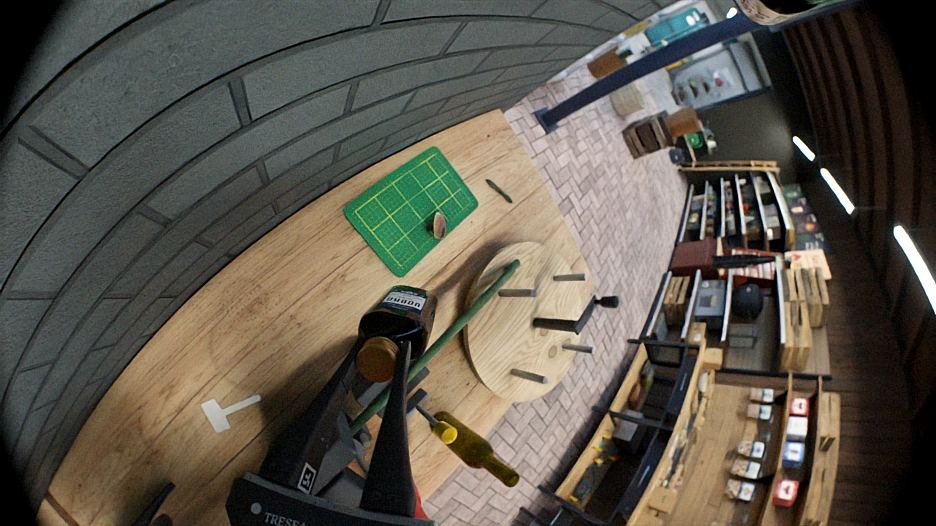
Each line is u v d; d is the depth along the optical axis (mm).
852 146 952
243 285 377
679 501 1410
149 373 261
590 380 2180
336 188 471
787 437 1016
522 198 722
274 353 400
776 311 1913
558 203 2030
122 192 85
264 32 89
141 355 256
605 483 1997
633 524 1153
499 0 183
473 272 626
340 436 286
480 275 578
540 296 668
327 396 149
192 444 289
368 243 500
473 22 208
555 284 701
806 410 972
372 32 152
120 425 203
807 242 2003
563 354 710
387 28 157
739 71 4357
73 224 54
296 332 425
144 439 230
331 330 459
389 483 107
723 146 3646
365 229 497
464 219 620
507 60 367
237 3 60
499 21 227
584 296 851
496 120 691
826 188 2056
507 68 408
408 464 120
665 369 2604
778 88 2111
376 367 184
